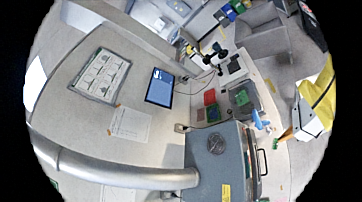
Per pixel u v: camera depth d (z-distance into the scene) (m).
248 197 0.286
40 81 0.701
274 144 0.441
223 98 0.864
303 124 0.121
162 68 1.132
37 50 0.456
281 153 0.390
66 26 0.815
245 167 0.349
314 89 0.083
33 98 0.591
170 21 3.043
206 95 1.036
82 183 0.330
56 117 0.374
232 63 0.892
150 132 0.748
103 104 0.604
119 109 0.664
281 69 1.207
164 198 0.541
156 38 1.140
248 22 1.298
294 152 0.735
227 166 0.393
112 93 0.669
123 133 0.618
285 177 0.307
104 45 0.754
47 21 0.404
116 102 0.669
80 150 0.410
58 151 0.195
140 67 0.932
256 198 0.290
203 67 2.807
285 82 1.114
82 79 0.553
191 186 0.423
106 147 0.516
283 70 1.178
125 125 0.648
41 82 0.730
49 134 0.310
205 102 0.998
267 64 1.422
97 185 0.381
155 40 1.110
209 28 3.153
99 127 0.535
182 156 0.838
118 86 0.711
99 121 0.549
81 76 0.553
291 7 0.955
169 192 0.584
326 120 0.057
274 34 0.860
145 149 0.669
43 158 0.140
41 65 0.631
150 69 1.007
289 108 0.978
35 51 0.424
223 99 0.860
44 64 0.695
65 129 0.393
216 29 3.069
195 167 0.514
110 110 0.621
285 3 0.958
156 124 0.810
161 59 1.167
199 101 1.086
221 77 0.952
